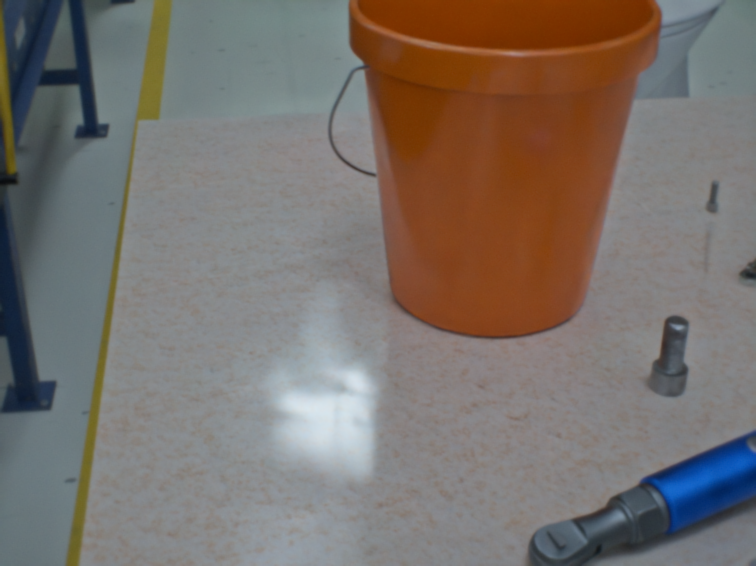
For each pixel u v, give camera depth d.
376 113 0.999
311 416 0.952
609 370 1.012
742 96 1.584
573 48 0.892
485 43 1.133
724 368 1.015
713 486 0.818
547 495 0.868
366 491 0.871
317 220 1.257
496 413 0.957
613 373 1.008
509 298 1.026
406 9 1.090
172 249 1.198
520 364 1.019
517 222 0.980
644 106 1.550
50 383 2.498
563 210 0.986
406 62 0.918
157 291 1.124
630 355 1.032
